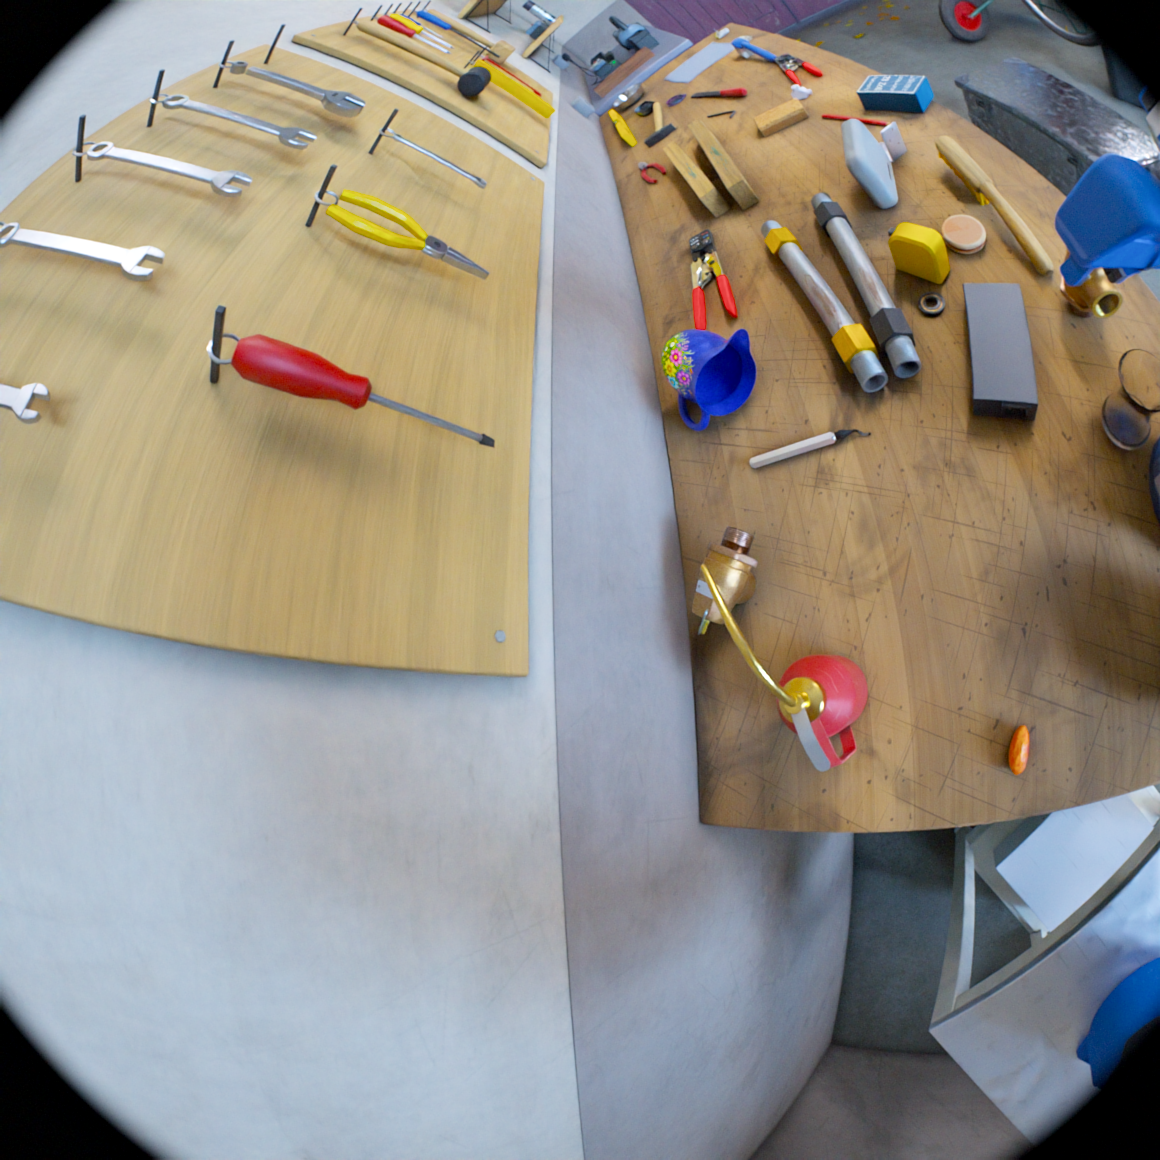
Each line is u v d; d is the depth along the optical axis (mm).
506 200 488
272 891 167
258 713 202
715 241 614
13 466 90
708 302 606
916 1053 465
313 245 266
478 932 248
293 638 216
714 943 424
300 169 257
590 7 1402
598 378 546
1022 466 269
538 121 692
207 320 197
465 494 332
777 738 419
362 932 194
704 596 450
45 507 109
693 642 527
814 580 427
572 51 1799
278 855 180
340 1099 109
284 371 200
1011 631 263
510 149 589
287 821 193
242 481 210
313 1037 131
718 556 444
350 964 178
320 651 226
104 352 138
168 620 163
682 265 665
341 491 259
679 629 526
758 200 548
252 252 223
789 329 491
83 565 127
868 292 375
